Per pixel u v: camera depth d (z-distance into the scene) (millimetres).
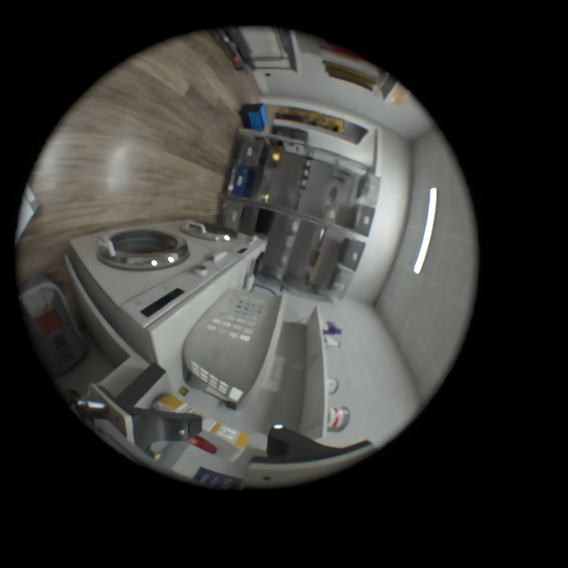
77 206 446
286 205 2165
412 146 1050
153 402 180
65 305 324
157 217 1125
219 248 874
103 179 551
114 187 652
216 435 140
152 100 516
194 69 543
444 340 381
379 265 1894
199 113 970
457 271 443
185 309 368
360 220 1542
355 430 333
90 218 560
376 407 447
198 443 125
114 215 730
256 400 633
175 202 1267
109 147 479
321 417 374
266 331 445
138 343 300
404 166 1294
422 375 443
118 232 596
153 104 548
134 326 274
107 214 674
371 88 475
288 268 2390
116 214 743
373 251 1889
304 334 1272
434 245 887
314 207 2046
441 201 693
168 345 320
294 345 1125
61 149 185
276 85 1390
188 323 403
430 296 829
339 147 2852
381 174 1535
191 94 745
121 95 299
